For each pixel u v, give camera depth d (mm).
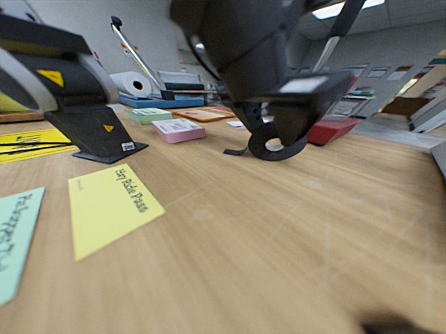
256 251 96
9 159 194
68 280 79
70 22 1564
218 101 8130
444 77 5667
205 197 141
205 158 217
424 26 3006
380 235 110
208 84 2121
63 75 126
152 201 133
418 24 3041
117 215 118
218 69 102
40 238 100
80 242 97
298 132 122
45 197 135
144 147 241
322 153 247
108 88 161
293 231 111
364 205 138
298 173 186
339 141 308
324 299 75
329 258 94
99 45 1806
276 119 128
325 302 74
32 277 80
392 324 67
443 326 68
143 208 126
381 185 168
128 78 509
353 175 186
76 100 139
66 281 79
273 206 133
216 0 63
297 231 111
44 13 1437
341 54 4097
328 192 154
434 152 244
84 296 74
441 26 2881
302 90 83
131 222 112
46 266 85
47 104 125
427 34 3029
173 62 2452
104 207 126
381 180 178
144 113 384
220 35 75
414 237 109
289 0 80
